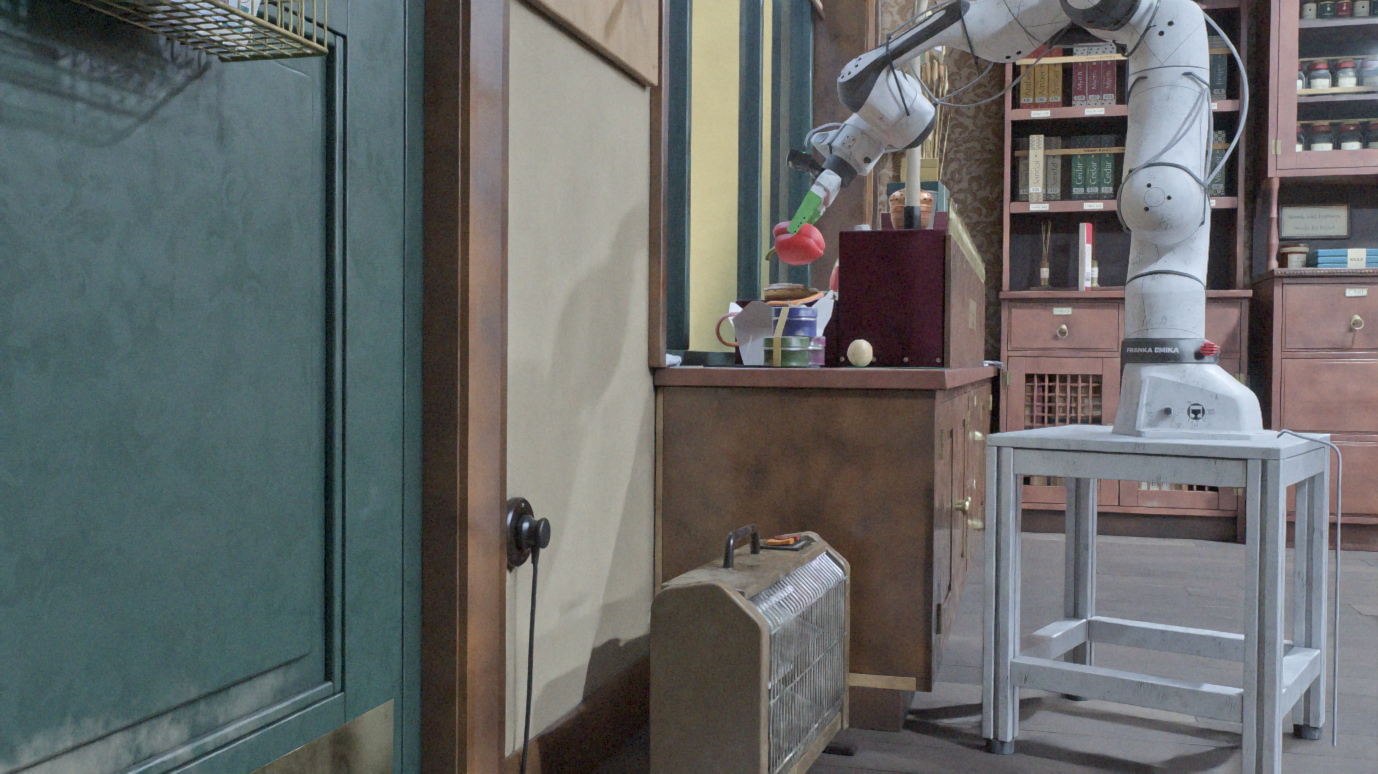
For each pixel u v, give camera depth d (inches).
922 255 89.84
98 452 33.74
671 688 54.58
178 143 36.71
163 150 36.08
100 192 33.68
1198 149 68.39
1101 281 168.57
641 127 73.63
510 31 55.24
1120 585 122.87
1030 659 69.00
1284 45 152.62
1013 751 69.57
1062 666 67.47
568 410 62.75
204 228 37.91
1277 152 152.87
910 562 72.85
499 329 52.27
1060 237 169.92
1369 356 145.77
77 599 33.08
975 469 123.07
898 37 79.30
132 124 34.83
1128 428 69.90
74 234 32.79
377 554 47.72
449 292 50.68
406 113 49.46
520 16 56.28
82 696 33.30
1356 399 146.14
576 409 63.84
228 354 39.12
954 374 77.75
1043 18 74.62
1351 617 108.19
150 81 35.51
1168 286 69.09
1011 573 68.79
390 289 48.40
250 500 40.32
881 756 68.77
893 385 72.48
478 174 51.09
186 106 37.03
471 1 50.43
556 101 60.62
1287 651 73.17
